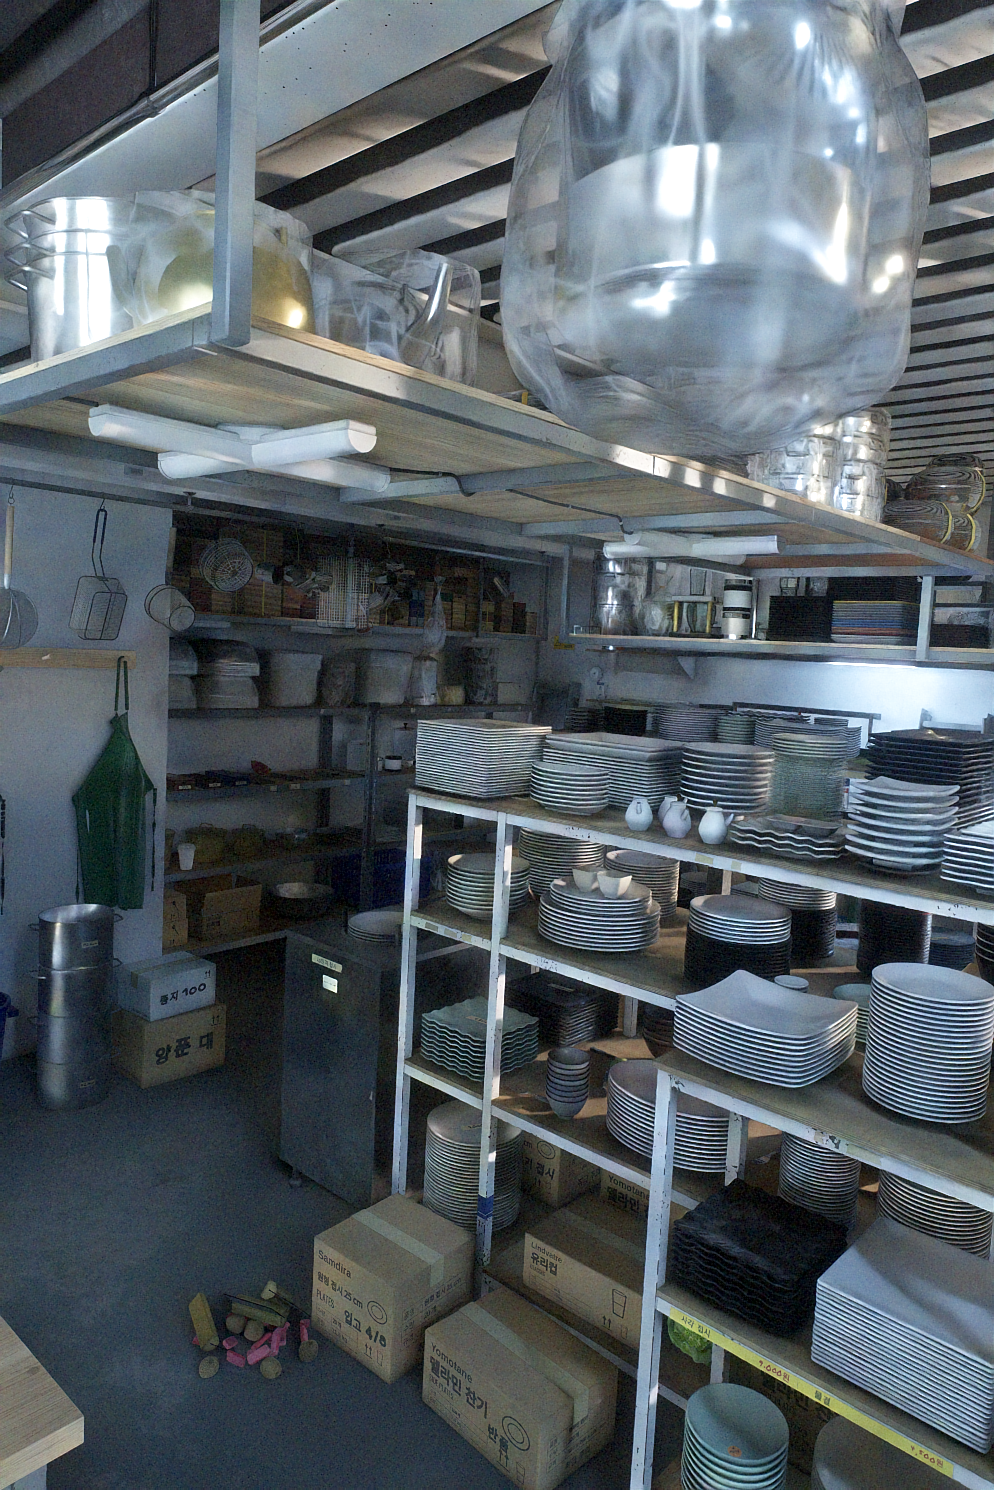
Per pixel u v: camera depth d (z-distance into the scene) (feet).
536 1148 9.716
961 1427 4.943
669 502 6.973
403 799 21.717
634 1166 7.504
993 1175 4.845
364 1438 7.353
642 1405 6.159
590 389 5.339
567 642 13.803
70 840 13.786
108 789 14.027
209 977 13.418
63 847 13.722
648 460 5.339
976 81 5.364
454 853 22.018
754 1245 5.941
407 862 9.120
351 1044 9.799
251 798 19.421
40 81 5.800
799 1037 5.436
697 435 5.915
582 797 7.971
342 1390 7.812
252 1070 13.473
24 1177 10.583
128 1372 7.885
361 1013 9.683
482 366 9.971
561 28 5.020
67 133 5.624
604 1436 7.360
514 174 6.722
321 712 18.603
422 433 5.112
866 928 7.752
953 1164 4.933
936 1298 5.362
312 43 4.332
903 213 6.898
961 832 5.961
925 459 14.882
